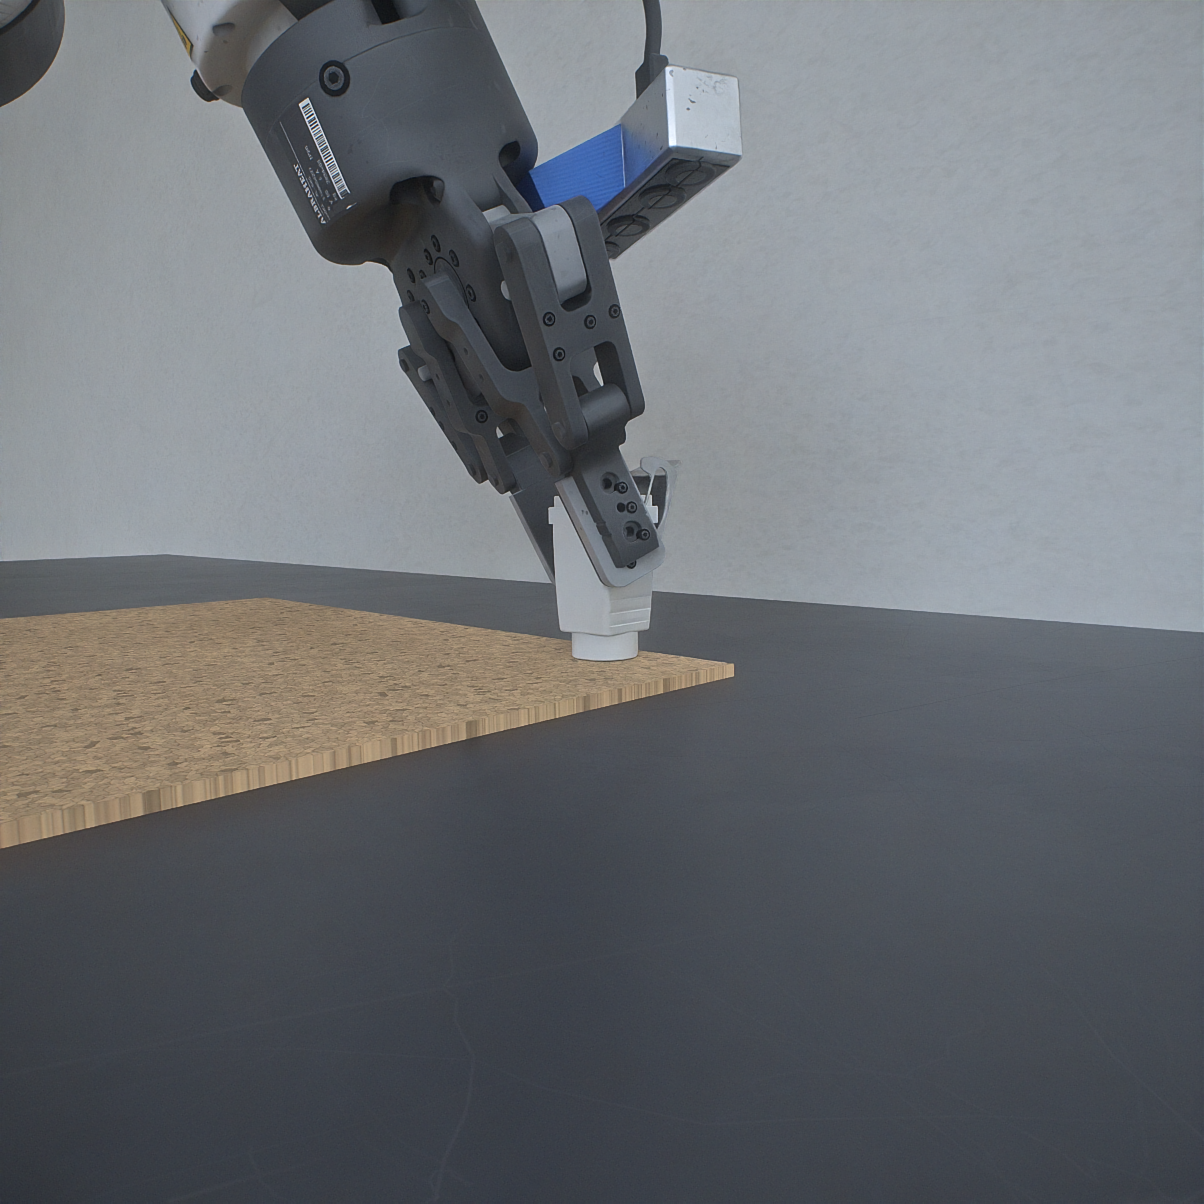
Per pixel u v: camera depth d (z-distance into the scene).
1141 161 0.433
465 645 0.324
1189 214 0.420
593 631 0.283
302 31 0.224
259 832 0.148
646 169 0.264
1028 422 0.480
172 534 1.468
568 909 0.118
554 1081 0.082
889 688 0.258
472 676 0.263
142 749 0.186
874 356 0.542
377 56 0.225
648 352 0.675
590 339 0.227
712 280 0.626
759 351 0.602
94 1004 0.096
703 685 0.266
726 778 0.174
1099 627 0.380
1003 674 0.277
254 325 1.176
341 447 1.032
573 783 0.172
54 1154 0.074
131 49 1.426
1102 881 0.125
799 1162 0.072
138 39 1.400
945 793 0.163
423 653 0.307
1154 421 0.438
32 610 0.504
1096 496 0.459
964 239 0.497
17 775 0.168
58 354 1.889
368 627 0.379
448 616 0.450
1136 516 0.447
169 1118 0.078
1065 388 0.466
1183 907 0.116
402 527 0.949
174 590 0.627
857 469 0.556
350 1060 0.086
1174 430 0.432
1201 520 0.427
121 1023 0.093
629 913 0.117
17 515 2.301
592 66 0.694
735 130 0.258
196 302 1.314
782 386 0.591
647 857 0.135
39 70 0.297
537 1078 0.083
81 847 0.142
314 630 0.371
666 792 0.166
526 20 0.744
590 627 0.284
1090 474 0.460
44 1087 0.082
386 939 0.110
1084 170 0.451
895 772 0.177
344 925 0.114
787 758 0.188
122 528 1.662
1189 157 0.419
